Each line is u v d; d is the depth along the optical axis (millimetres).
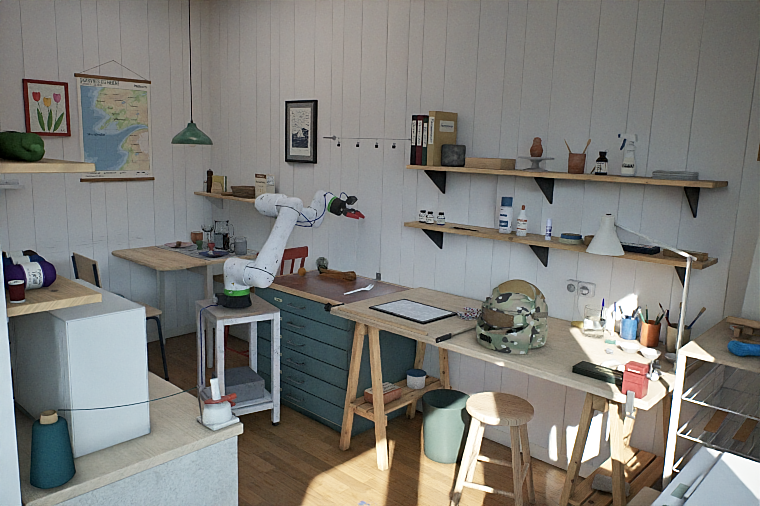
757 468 1222
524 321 2330
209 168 4767
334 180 3836
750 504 1095
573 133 2739
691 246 2454
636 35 2511
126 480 1465
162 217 4537
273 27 4081
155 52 4321
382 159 3540
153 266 3785
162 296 4479
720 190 2361
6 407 1212
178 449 1559
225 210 4705
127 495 1473
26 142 1253
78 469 1443
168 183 4534
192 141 3784
